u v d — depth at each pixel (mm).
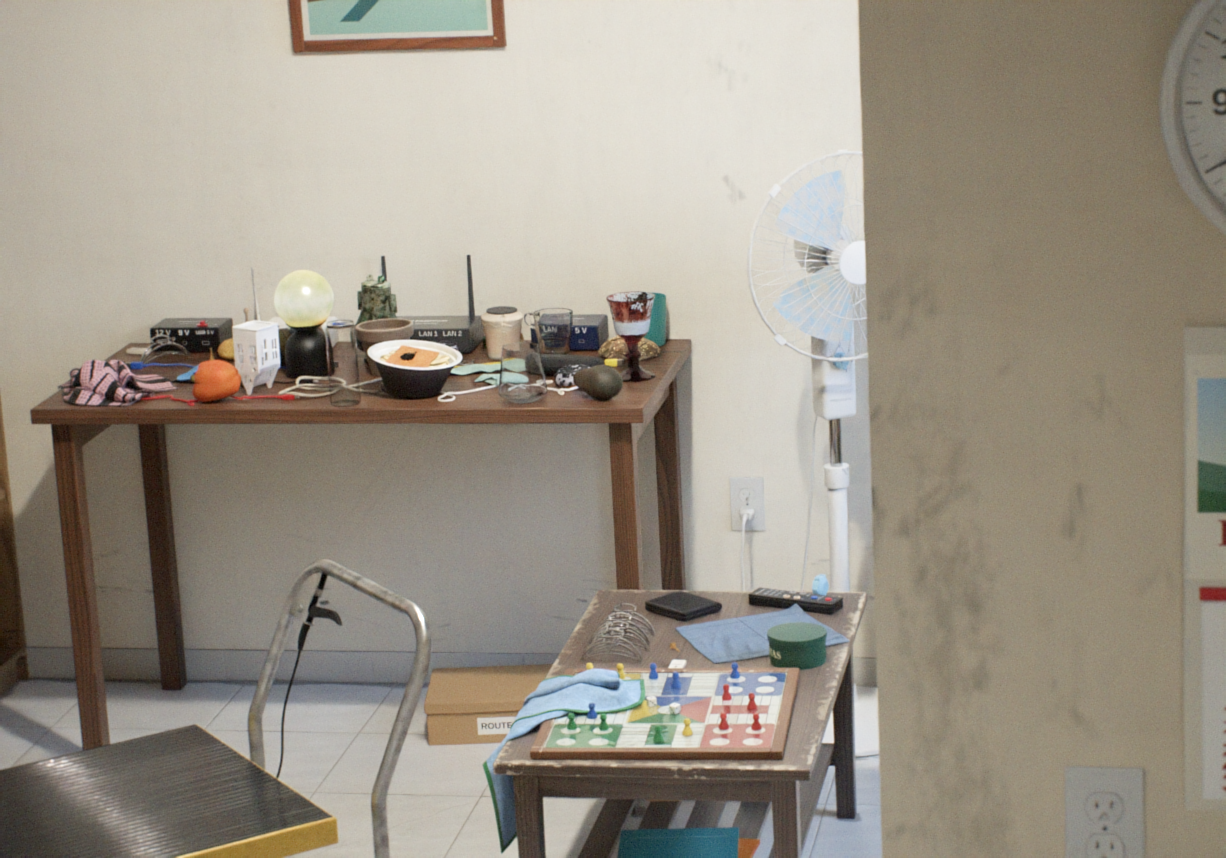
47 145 6192
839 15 5825
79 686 5874
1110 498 2584
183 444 6303
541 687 4977
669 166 5962
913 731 2670
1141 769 2635
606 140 5972
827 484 5823
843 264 5583
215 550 6351
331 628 6347
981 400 2583
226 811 3931
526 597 6248
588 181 6000
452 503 6226
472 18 5952
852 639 5178
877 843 5357
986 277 2555
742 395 6053
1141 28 2479
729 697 4850
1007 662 2638
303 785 5781
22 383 6336
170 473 6325
